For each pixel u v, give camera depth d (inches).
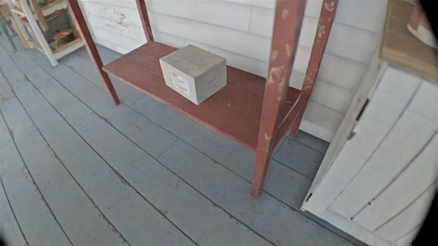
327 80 29.11
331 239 24.78
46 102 50.73
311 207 24.73
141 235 27.23
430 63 9.43
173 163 35.14
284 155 34.58
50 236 27.24
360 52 24.18
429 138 11.72
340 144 17.83
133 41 57.38
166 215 29.02
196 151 36.52
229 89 32.17
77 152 38.31
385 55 10.84
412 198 14.93
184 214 28.97
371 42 22.85
